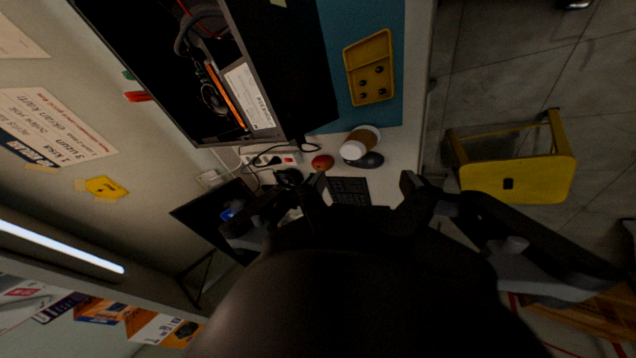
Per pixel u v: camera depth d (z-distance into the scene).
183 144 0.605
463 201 0.088
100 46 0.434
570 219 0.947
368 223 0.076
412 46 0.239
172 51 0.401
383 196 0.479
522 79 0.684
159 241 0.596
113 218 0.500
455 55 0.727
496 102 0.766
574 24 0.552
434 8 0.208
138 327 0.437
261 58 0.201
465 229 0.087
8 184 0.369
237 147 0.699
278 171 0.599
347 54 0.278
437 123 0.937
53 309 0.375
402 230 0.060
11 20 0.344
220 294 0.719
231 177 0.766
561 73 0.629
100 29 0.317
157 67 0.386
